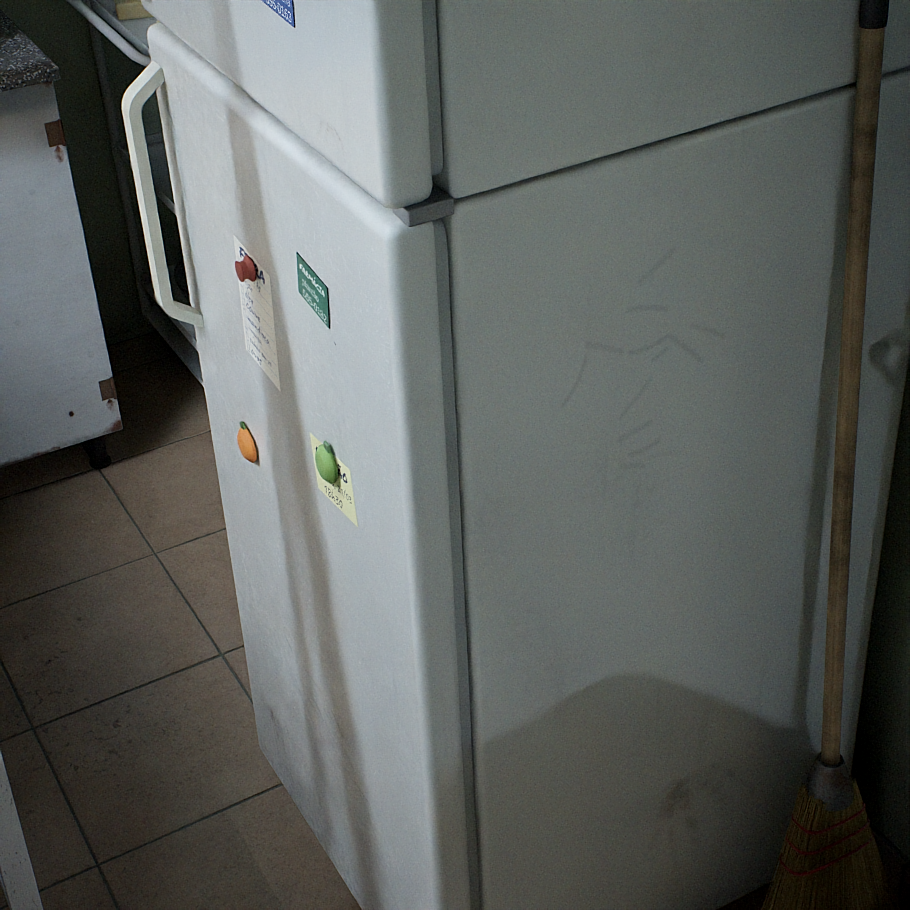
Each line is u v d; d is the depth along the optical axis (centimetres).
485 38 129.9
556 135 138.3
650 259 151.0
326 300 152.8
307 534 183.7
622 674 180.2
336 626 184.9
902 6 151.3
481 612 163.5
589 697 179.3
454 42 128.6
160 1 169.4
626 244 148.6
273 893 232.1
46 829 244.1
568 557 166.0
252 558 209.5
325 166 145.5
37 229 284.7
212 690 267.4
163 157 331.7
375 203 138.7
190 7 161.4
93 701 266.4
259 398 183.6
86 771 253.5
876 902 211.4
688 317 157.4
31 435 304.5
